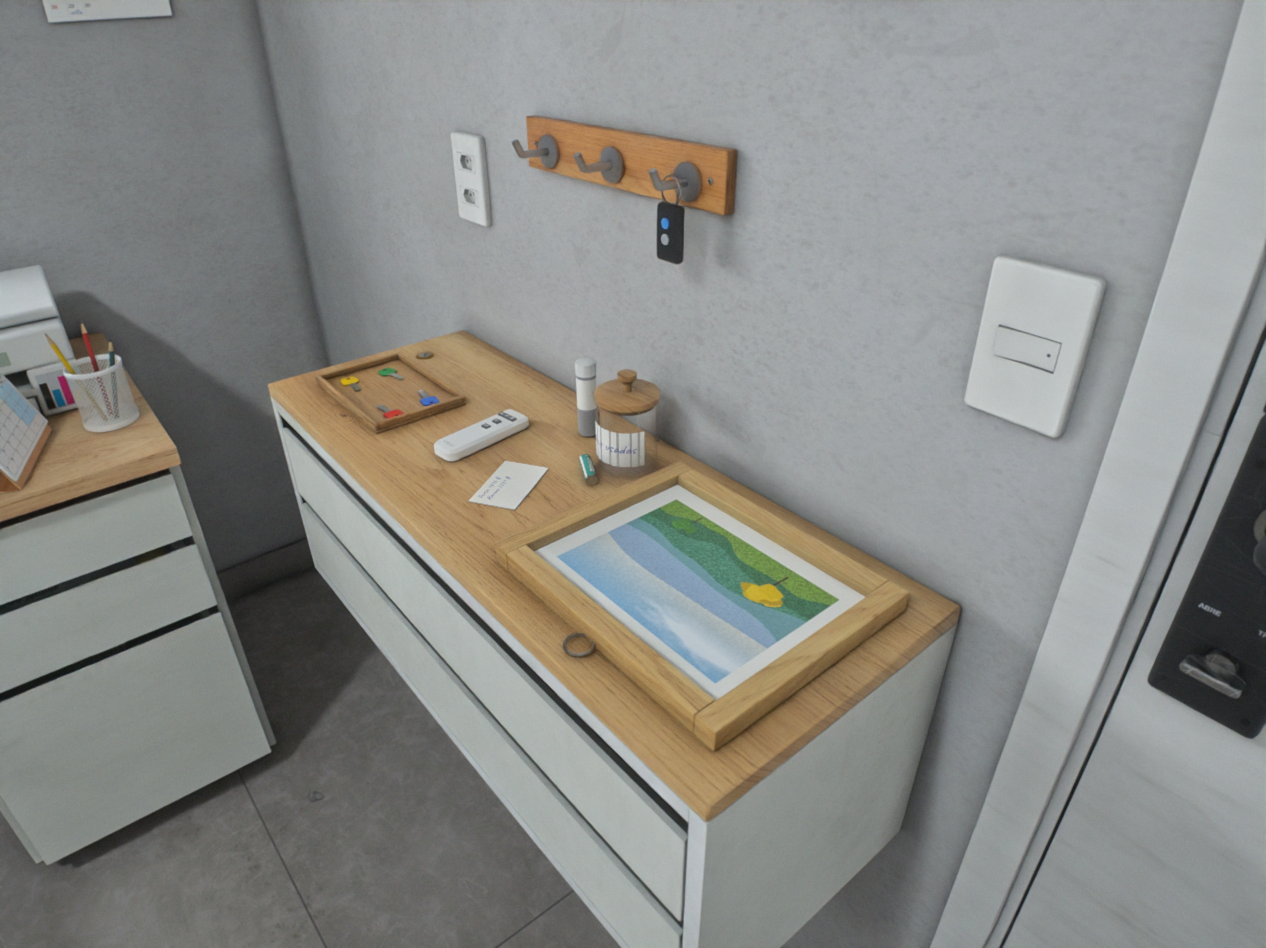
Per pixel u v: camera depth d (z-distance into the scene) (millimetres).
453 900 1348
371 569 1023
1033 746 693
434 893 1359
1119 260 522
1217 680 508
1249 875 586
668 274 879
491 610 735
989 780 761
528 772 809
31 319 1223
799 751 605
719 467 922
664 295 896
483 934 1298
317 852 1424
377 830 1464
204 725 1419
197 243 1669
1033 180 548
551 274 1058
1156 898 657
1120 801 655
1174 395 512
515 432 996
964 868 810
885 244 657
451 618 834
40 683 1345
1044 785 697
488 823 1478
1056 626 637
